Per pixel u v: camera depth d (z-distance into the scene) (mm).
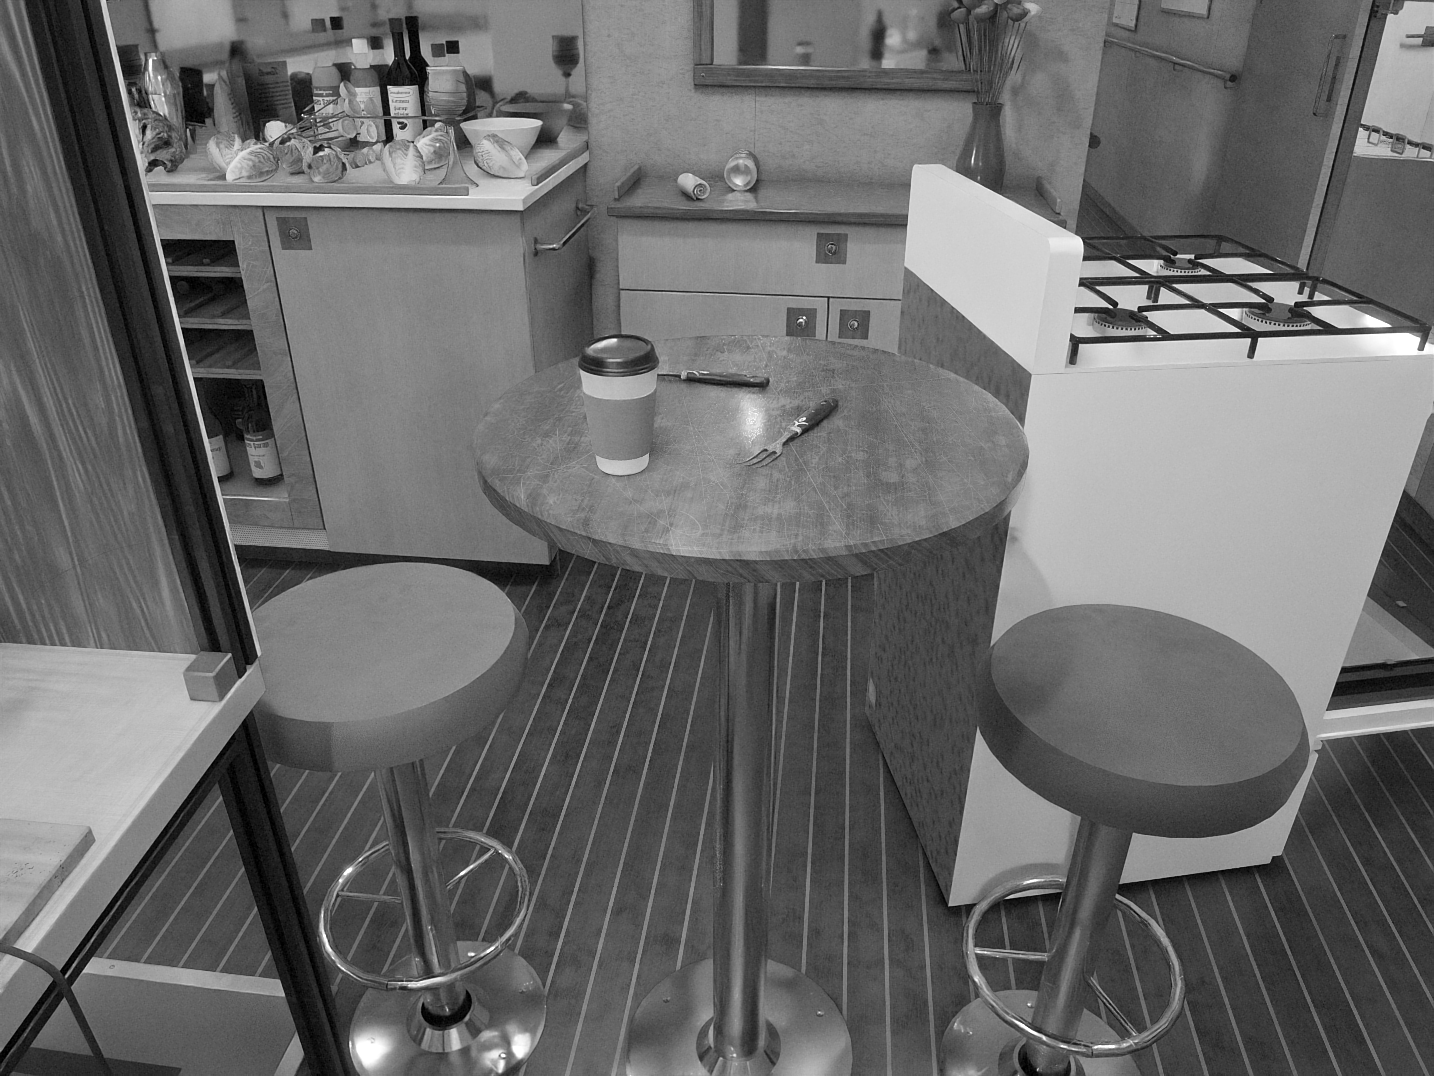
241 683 832
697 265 2370
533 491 869
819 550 790
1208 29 4693
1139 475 1337
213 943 1618
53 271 708
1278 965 1596
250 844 913
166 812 734
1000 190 2405
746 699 1127
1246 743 1015
